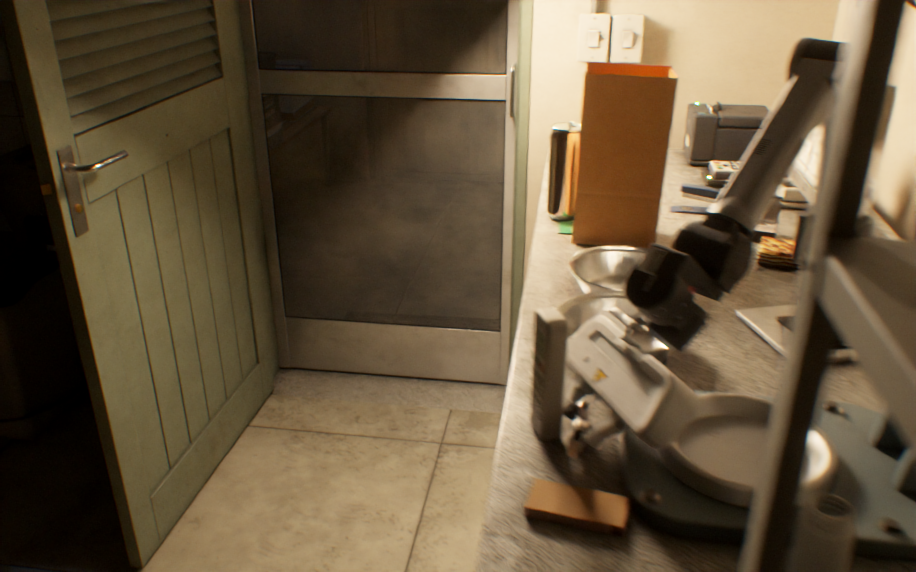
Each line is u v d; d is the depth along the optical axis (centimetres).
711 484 81.1
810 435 56.5
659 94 134.4
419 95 233.4
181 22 196.0
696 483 82.2
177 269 202.2
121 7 170.4
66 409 260.6
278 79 238.1
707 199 164.0
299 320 273.6
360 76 233.8
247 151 242.8
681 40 203.9
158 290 194.1
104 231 171.0
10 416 240.2
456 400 263.8
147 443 194.4
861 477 84.1
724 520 78.2
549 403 91.3
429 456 237.1
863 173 48.3
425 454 238.0
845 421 93.4
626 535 79.5
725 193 90.7
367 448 240.9
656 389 84.2
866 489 82.3
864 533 76.5
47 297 245.1
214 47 212.2
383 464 233.8
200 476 221.4
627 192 143.5
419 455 237.6
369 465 233.5
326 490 223.4
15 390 236.1
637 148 139.5
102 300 170.9
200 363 218.4
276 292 269.6
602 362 92.1
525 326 120.2
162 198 192.8
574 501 82.4
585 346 95.9
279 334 276.6
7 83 237.9
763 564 61.9
